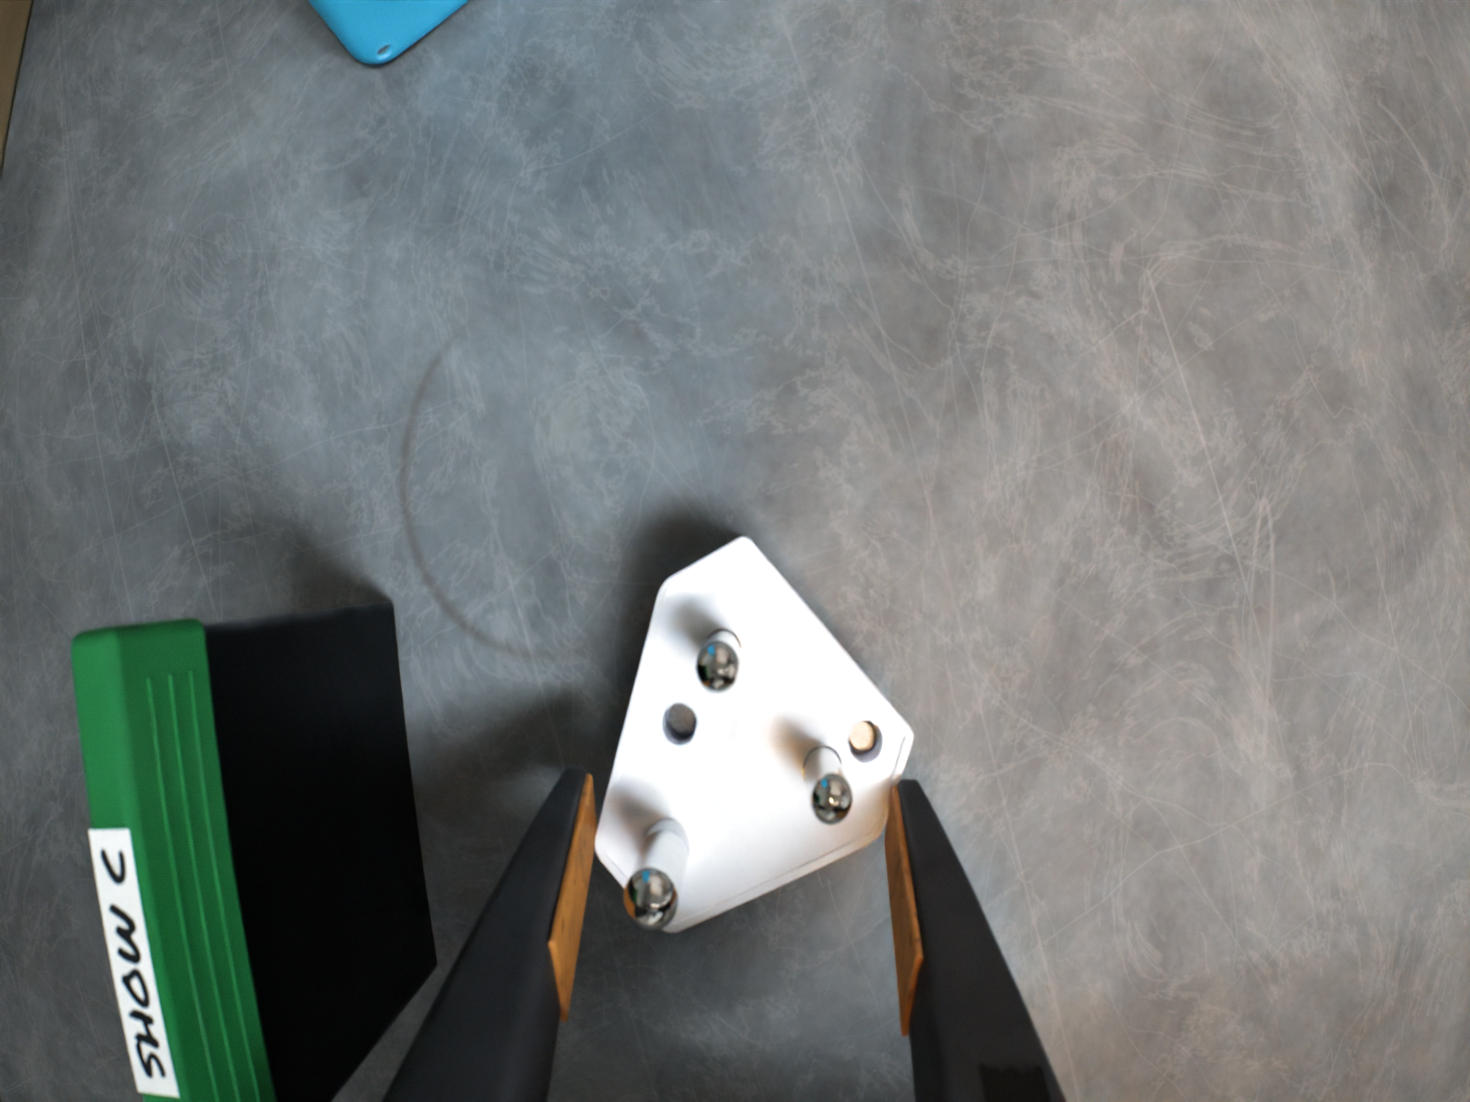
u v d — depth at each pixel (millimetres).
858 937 194
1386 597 189
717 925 195
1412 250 189
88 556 202
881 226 194
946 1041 117
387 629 192
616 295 197
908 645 194
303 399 199
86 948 202
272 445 200
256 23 201
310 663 154
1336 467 189
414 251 198
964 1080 112
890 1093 193
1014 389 193
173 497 201
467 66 198
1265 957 189
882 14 195
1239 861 190
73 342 202
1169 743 191
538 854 146
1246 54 191
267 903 129
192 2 202
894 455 194
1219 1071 190
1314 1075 188
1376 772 188
